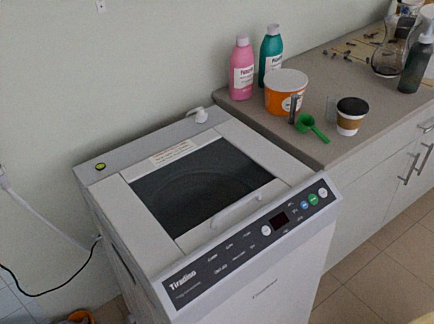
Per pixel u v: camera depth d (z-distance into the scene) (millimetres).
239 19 1286
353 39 1649
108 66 1080
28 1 874
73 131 1123
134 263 832
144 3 1047
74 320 1577
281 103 1193
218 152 1228
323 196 932
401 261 1776
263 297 982
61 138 1111
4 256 1215
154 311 880
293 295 1133
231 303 872
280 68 1347
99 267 1531
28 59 940
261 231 853
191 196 1318
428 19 1271
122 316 1638
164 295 744
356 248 1842
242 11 1275
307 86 1368
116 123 1201
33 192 1152
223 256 806
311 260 1062
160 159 1063
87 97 1091
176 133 1168
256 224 856
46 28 927
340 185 1208
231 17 1260
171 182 1193
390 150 1311
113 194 965
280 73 1234
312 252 1031
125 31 1056
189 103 1349
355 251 1829
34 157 1092
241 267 811
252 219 857
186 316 762
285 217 884
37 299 1411
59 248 1341
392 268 1750
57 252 1346
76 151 1167
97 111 1136
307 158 1081
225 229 857
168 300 743
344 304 1628
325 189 942
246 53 1213
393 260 1782
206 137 1133
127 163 1067
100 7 973
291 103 1141
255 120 1222
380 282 1699
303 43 1565
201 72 1306
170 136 1157
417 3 1648
